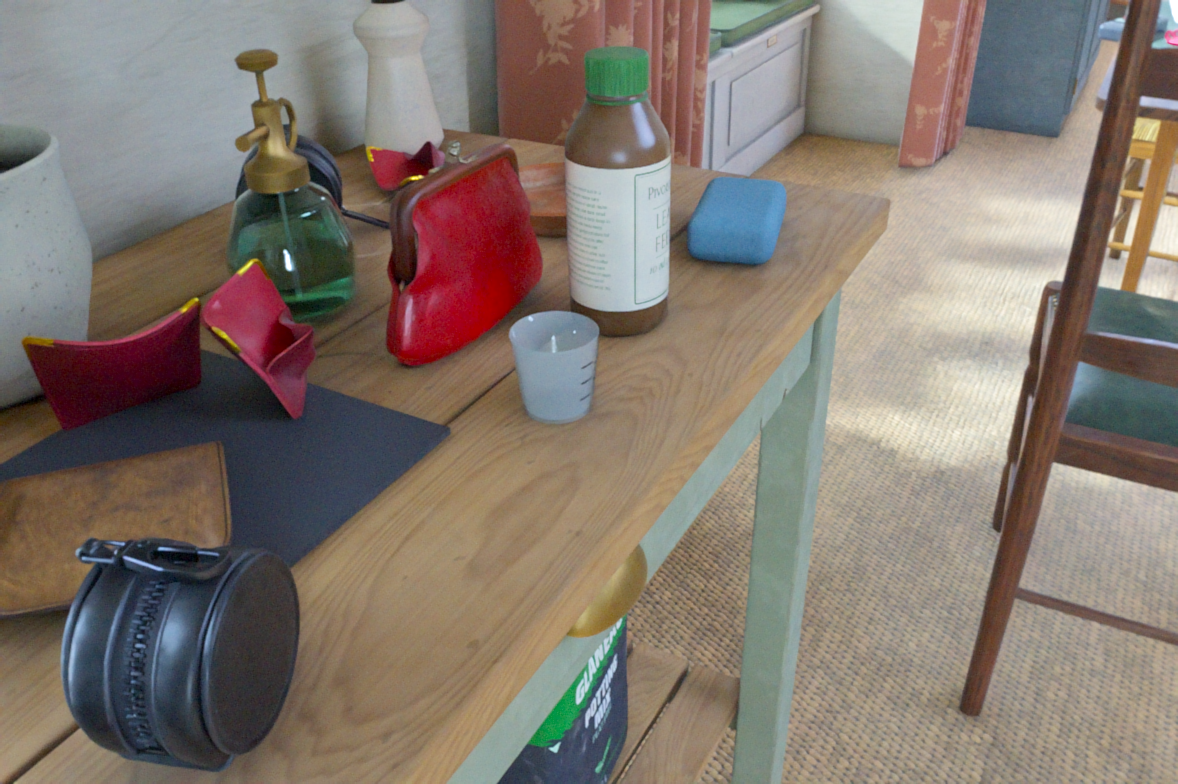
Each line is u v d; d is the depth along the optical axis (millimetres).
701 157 1450
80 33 715
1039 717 1322
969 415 1955
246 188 722
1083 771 1246
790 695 1098
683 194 835
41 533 433
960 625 1473
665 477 507
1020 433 1543
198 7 798
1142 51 849
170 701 314
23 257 523
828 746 1295
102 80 740
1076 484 1756
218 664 321
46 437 533
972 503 1719
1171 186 3018
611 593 511
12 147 586
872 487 1766
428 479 502
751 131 3111
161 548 335
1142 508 1693
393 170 876
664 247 606
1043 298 1433
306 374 580
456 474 505
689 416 545
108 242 780
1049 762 1260
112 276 724
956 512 1700
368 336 634
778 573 974
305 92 924
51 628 416
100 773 353
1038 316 1451
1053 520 1673
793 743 1301
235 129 863
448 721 372
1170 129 1646
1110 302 1331
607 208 577
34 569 412
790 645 1027
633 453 517
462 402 564
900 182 3077
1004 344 2194
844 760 1275
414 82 896
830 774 1258
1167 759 1255
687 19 1285
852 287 2453
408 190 555
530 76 1104
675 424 539
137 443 526
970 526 1667
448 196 581
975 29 3134
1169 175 1690
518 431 537
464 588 433
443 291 584
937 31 2923
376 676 391
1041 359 1323
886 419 1950
